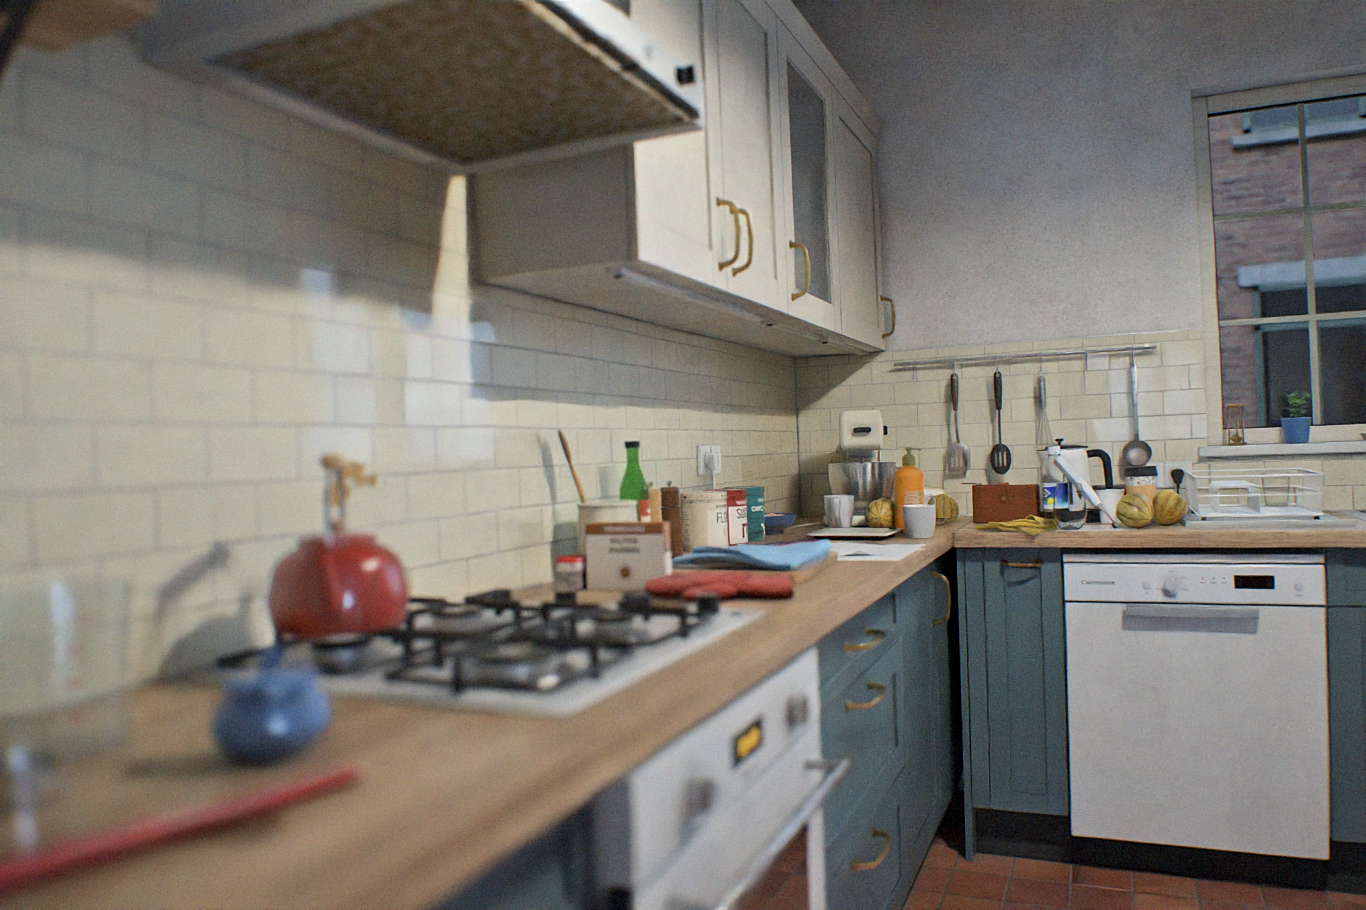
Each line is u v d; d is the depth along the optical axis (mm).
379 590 1132
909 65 3276
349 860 595
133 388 1109
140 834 608
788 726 1289
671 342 2490
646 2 1659
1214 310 2986
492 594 1466
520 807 717
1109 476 2814
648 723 916
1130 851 2559
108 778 766
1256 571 2357
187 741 868
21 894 553
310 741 805
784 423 3316
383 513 1489
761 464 3087
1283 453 2807
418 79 1250
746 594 1589
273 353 1302
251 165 1276
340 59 1176
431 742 845
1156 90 2967
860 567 1954
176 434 1160
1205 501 2919
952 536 2638
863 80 3340
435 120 1406
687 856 980
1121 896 2405
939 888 2505
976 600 2648
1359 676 2281
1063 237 3085
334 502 1392
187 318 1179
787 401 3356
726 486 2804
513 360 1830
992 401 3172
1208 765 2407
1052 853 2633
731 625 1329
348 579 1113
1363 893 2331
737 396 2912
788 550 1865
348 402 1429
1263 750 2356
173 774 773
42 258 1014
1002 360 3157
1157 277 2975
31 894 553
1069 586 2535
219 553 1211
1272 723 2348
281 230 1321
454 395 1662
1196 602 2413
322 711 816
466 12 1066
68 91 1045
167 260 1156
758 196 2184
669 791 947
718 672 1079
